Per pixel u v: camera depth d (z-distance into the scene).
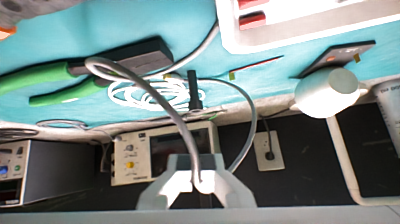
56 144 0.577
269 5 0.140
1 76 0.196
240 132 0.664
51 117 0.350
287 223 0.073
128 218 0.076
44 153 0.537
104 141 0.718
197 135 0.500
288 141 0.620
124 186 0.718
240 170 0.634
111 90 0.263
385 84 0.377
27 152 0.494
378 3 0.143
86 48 0.168
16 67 0.184
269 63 0.238
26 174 0.483
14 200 0.464
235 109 0.462
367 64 0.278
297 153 0.606
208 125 0.502
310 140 0.606
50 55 0.172
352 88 0.230
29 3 0.107
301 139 0.613
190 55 0.194
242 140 0.656
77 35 0.151
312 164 0.588
